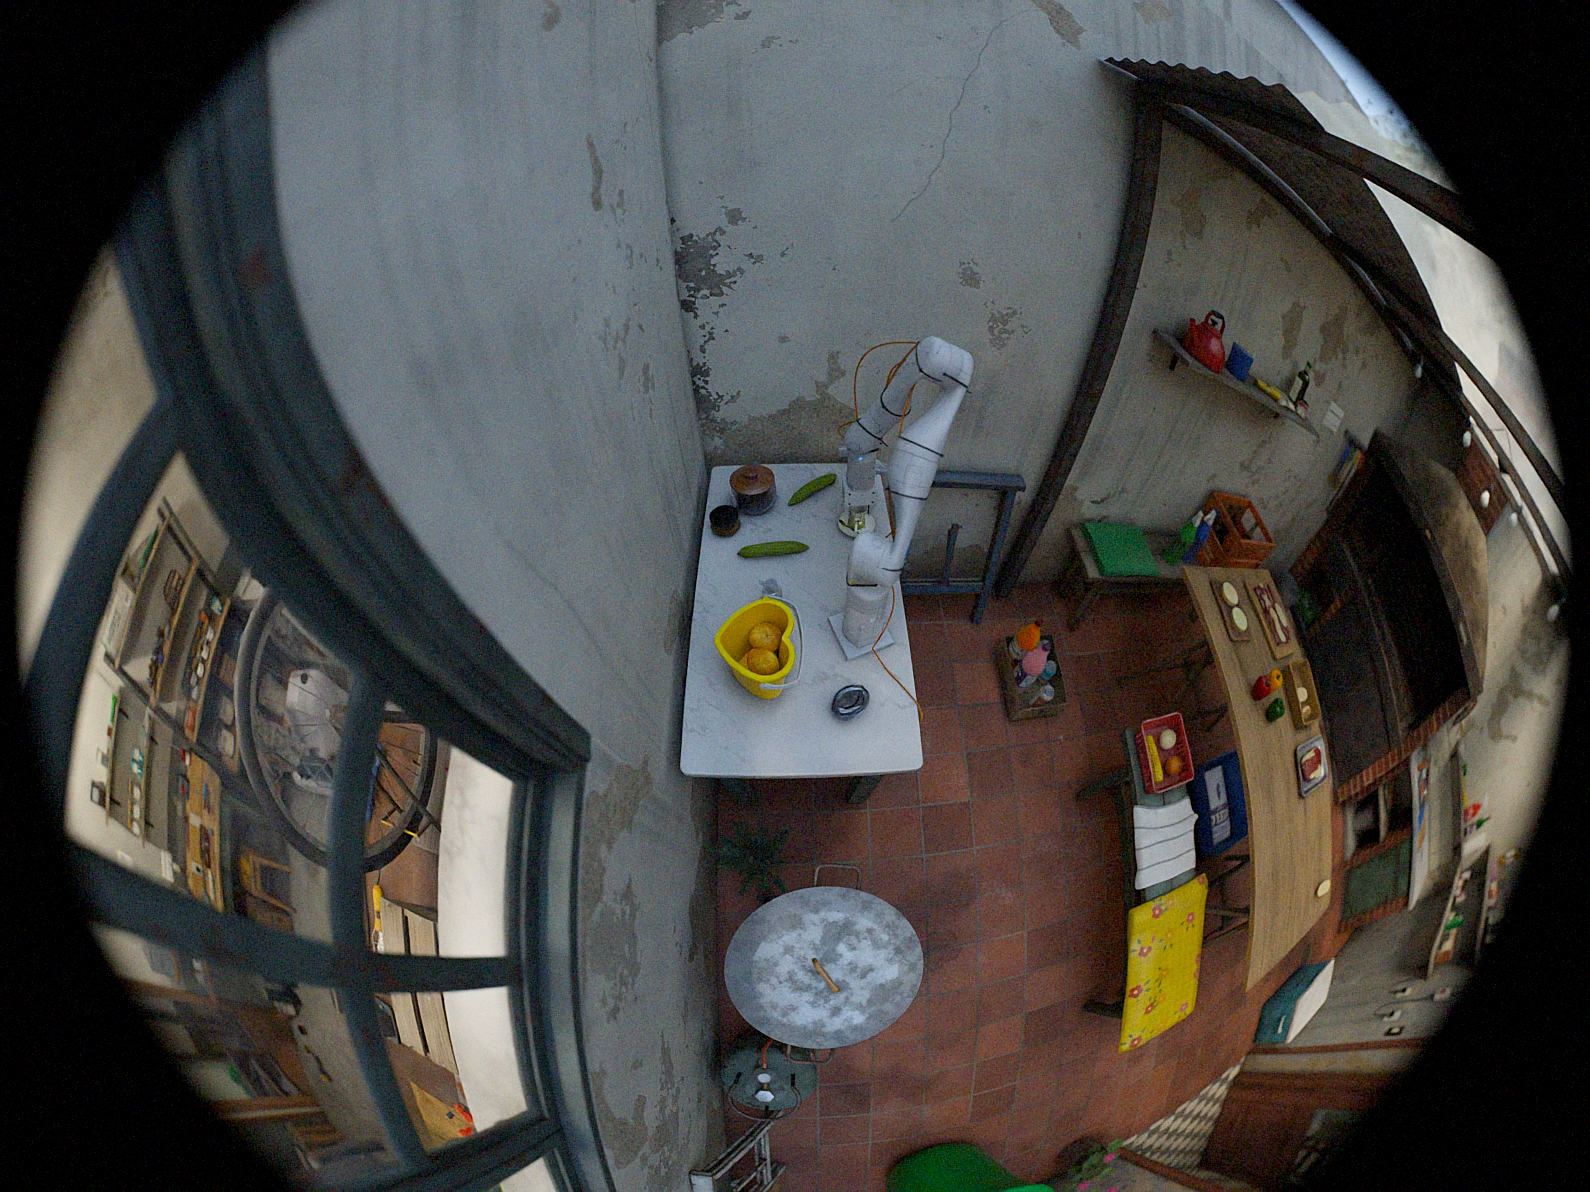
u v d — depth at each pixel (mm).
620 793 755
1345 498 1346
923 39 416
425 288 239
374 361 209
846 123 698
